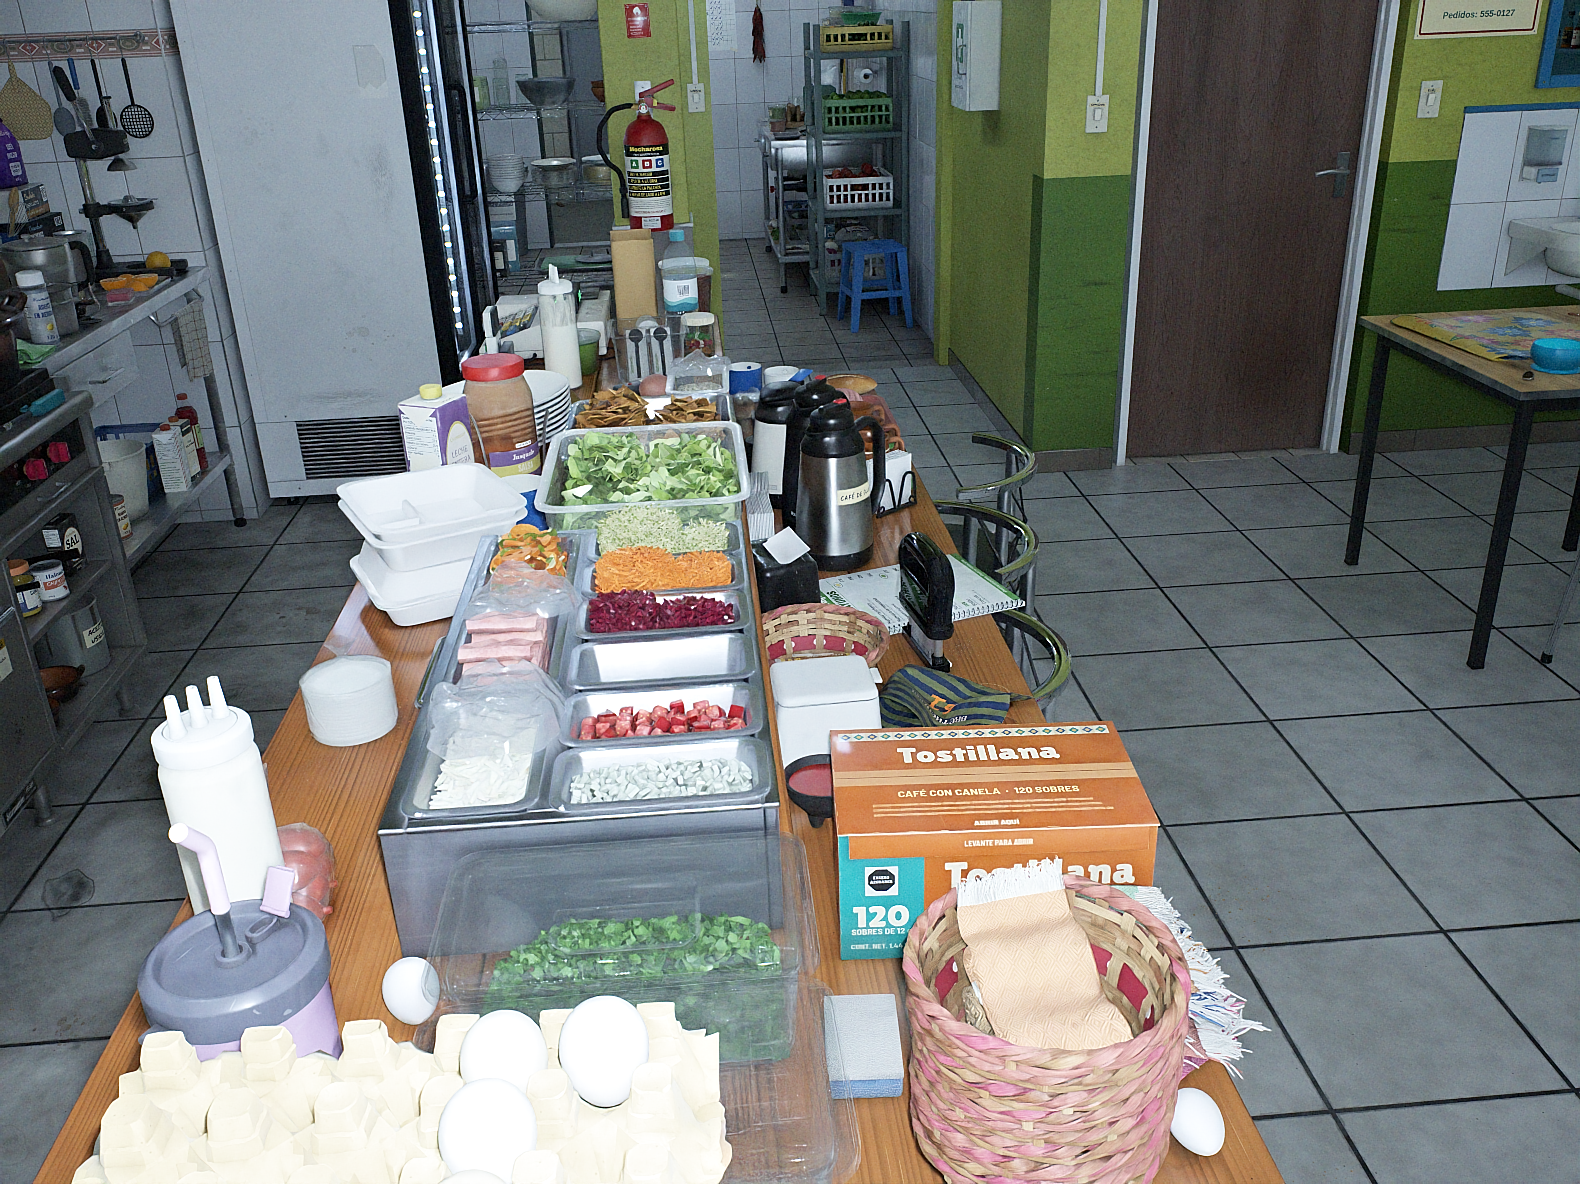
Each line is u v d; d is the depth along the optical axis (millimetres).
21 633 2837
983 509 2589
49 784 3172
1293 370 4947
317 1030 780
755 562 1949
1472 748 3094
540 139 9520
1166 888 2659
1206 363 4911
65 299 3485
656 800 1051
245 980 755
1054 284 4664
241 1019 734
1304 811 2886
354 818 1274
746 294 8062
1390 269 4734
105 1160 605
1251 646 3604
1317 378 4967
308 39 4257
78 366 3448
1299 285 4820
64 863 2872
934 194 6505
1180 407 4972
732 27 9323
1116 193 4554
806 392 2254
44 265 3577
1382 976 2404
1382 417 4958
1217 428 5017
